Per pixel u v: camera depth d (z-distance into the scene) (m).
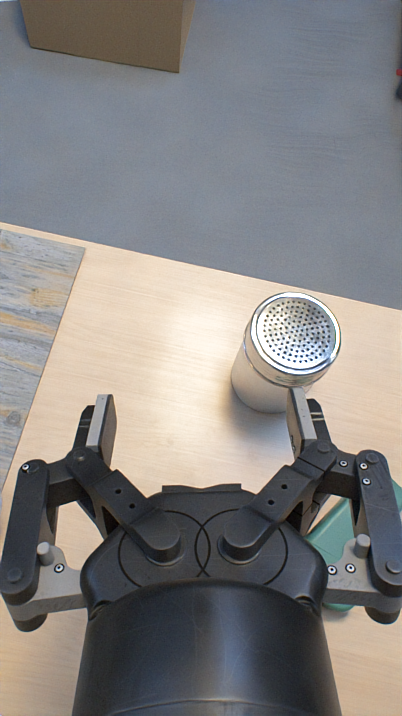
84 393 0.447
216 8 1.994
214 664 0.124
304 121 1.803
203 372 0.462
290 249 1.597
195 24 1.951
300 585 0.168
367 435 0.451
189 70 1.857
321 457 0.211
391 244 1.632
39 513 0.194
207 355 0.468
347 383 0.468
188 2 1.990
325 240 1.619
